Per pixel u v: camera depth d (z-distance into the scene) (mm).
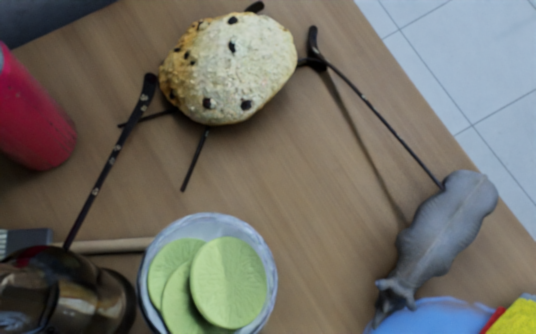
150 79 465
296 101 464
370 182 444
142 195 441
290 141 454
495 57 1413
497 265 427
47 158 423
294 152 451
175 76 438
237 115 427
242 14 457
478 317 416
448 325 414
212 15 486
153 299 280
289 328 413
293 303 418
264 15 455
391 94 465
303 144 453
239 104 424
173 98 445
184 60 440
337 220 436
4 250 421
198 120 438
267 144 453
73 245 421
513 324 387
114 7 487
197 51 430
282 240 431
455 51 1419
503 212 438
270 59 426
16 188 443
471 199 381
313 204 439
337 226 434
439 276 424
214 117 430
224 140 454
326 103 463
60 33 480
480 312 417
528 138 1355
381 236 432
